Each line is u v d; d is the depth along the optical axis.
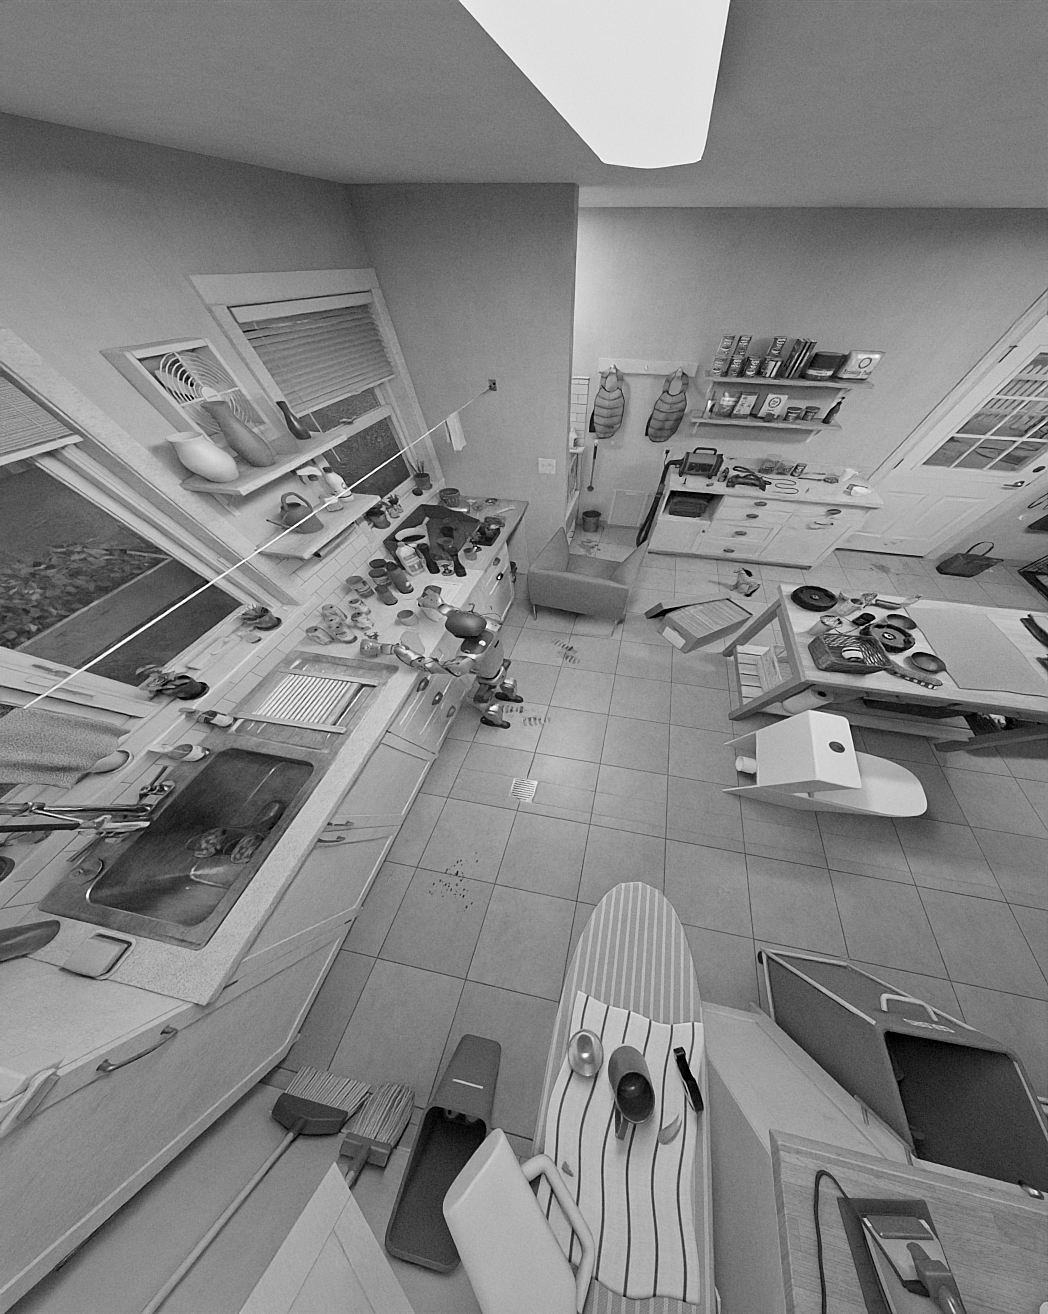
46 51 0.449
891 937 1.545
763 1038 1.160
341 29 0.394
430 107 0.604
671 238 1.907
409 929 1.546
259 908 0.947
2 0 0.356
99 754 0.640
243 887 0.975
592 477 3.266
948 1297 0.543
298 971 1.209
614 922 0.932
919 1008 1.102
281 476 1.340
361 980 1.436
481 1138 1.113
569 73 0.304
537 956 1.491
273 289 1.152
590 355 2.452
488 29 0.254
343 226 1.350
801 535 2.968
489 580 2.176
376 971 1.454
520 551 3.006
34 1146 0.598
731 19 0.367
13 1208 0.590
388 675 1.468
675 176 1.104
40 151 0.704
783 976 1.317
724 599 2.690
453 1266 0.841
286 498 1.380
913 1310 0.558
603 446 3.032
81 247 0.779
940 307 1.970
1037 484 2.709
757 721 2.256
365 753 1.242
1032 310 1.914
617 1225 0.641
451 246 1.420
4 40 0.426
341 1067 1.283
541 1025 1.358
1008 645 1.631
